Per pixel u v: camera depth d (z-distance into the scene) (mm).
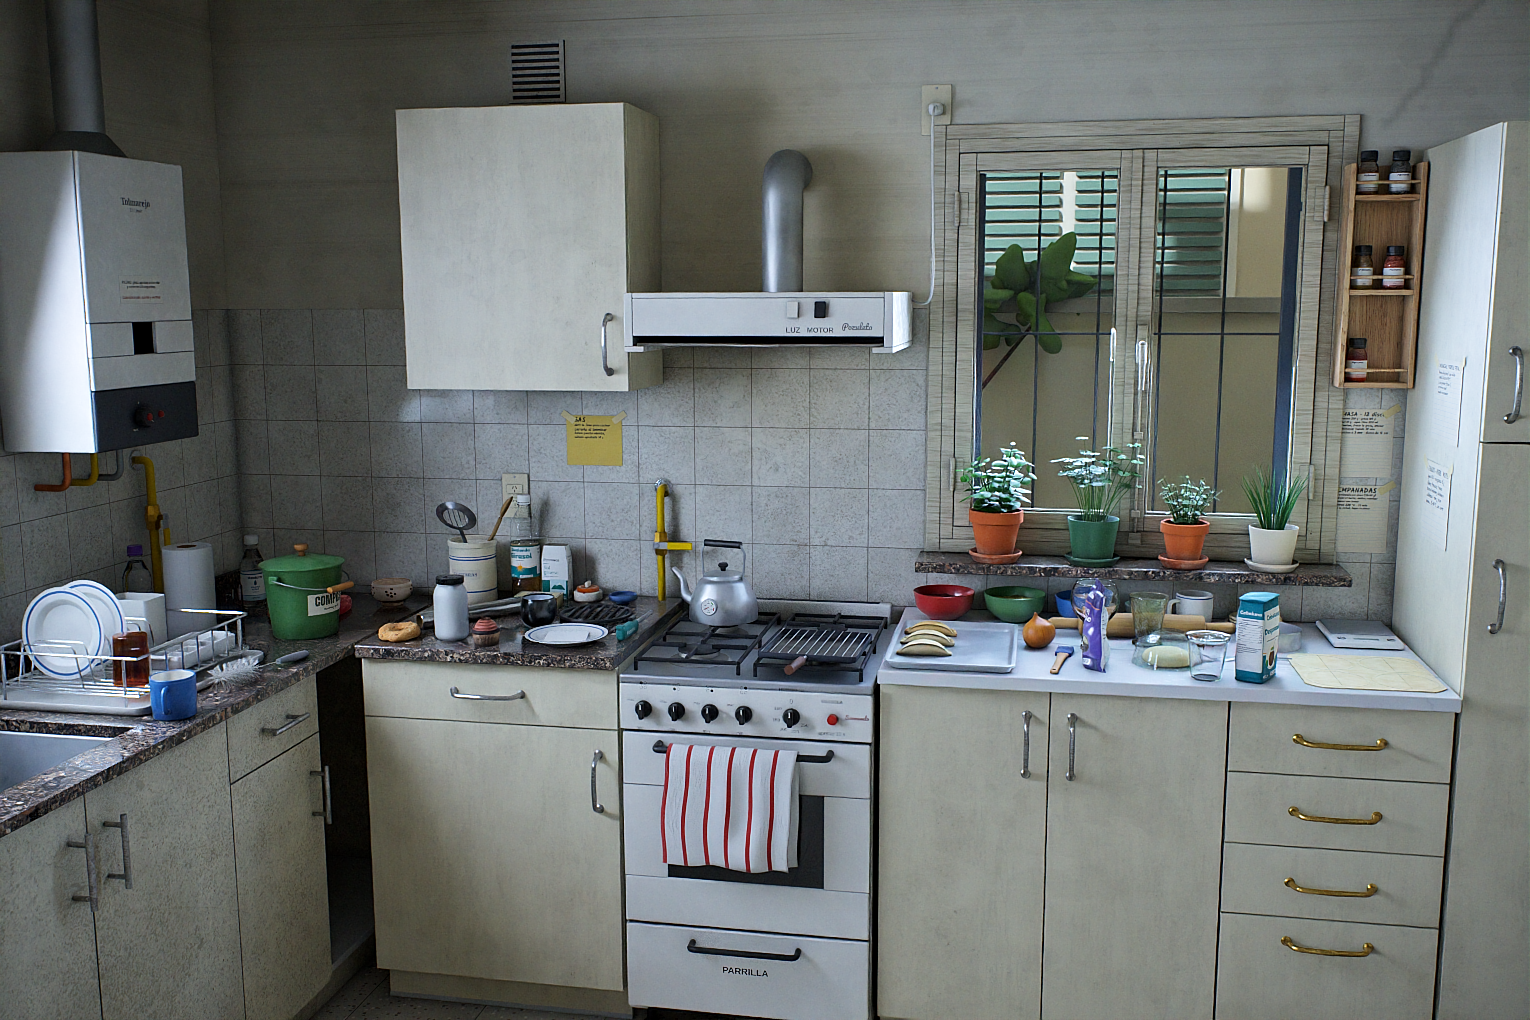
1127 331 3326
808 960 3093
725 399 3562
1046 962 3012
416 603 3699
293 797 3084
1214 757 2876
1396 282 3160
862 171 3411
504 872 3228
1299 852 2872
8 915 2231
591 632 3247
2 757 2714
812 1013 3111
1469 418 2766
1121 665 2988
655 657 3089
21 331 2928
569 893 3204
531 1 3503
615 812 3151
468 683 3172
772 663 3040
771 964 3111
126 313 3010
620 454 3636
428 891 3274
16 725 2701
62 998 2362
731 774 2987
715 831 3018
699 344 3088
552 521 3702
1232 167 3236
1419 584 3094
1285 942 2895
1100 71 3272
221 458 3778
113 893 2486
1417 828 2819
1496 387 2666
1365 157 3140
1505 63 3107
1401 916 2852
